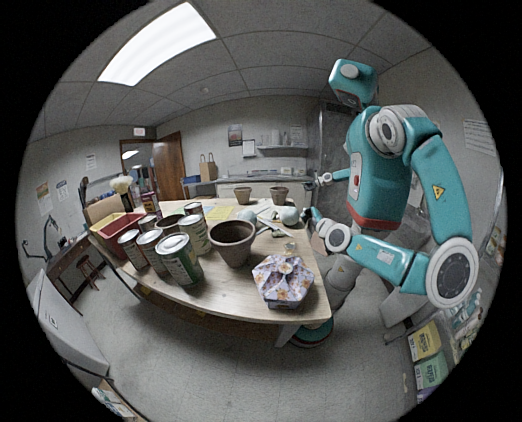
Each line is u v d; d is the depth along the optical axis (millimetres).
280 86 1227
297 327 279
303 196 1787
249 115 1741
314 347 530
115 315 448
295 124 1732
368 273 1038
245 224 318
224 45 358
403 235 561
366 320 591
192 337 594
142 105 850
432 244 348
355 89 132
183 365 355
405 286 72
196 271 237
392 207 185
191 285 229
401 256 92
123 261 262
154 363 264
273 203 704
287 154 2002
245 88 1275
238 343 605
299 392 223
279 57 589
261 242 390
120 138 1072
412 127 50
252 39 318
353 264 314
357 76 103
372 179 191
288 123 1743
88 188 679
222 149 2074
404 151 88
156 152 2033
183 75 656
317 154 1422
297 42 322
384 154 158
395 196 173
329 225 230
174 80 681
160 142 1928
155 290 213
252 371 407
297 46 380
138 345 333
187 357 428
